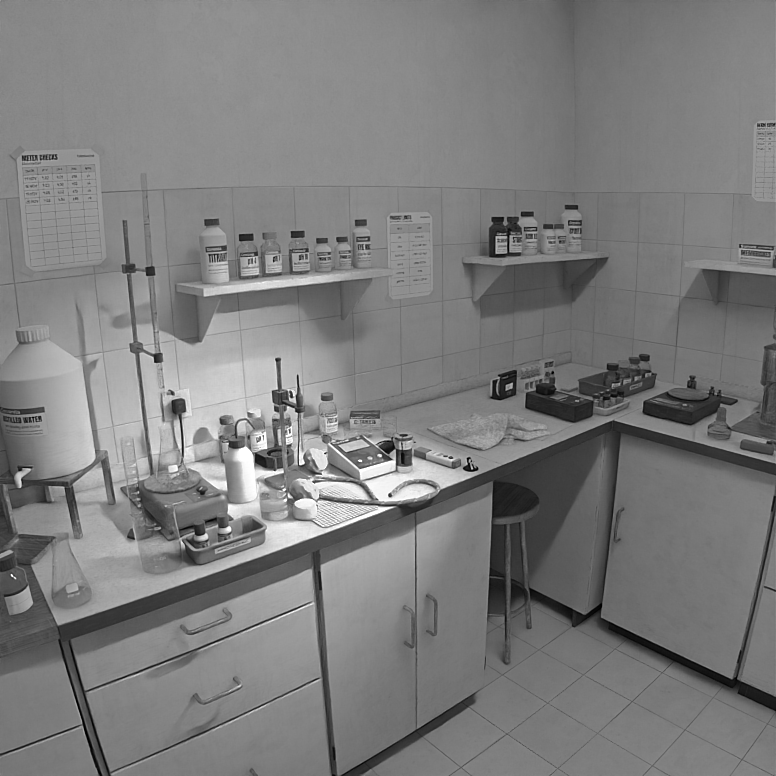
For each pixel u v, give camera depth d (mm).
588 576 2327
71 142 1473
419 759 1808
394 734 1767
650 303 2599
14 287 1456
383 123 2065
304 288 1998
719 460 1874
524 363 2748
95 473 1663
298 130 1874
